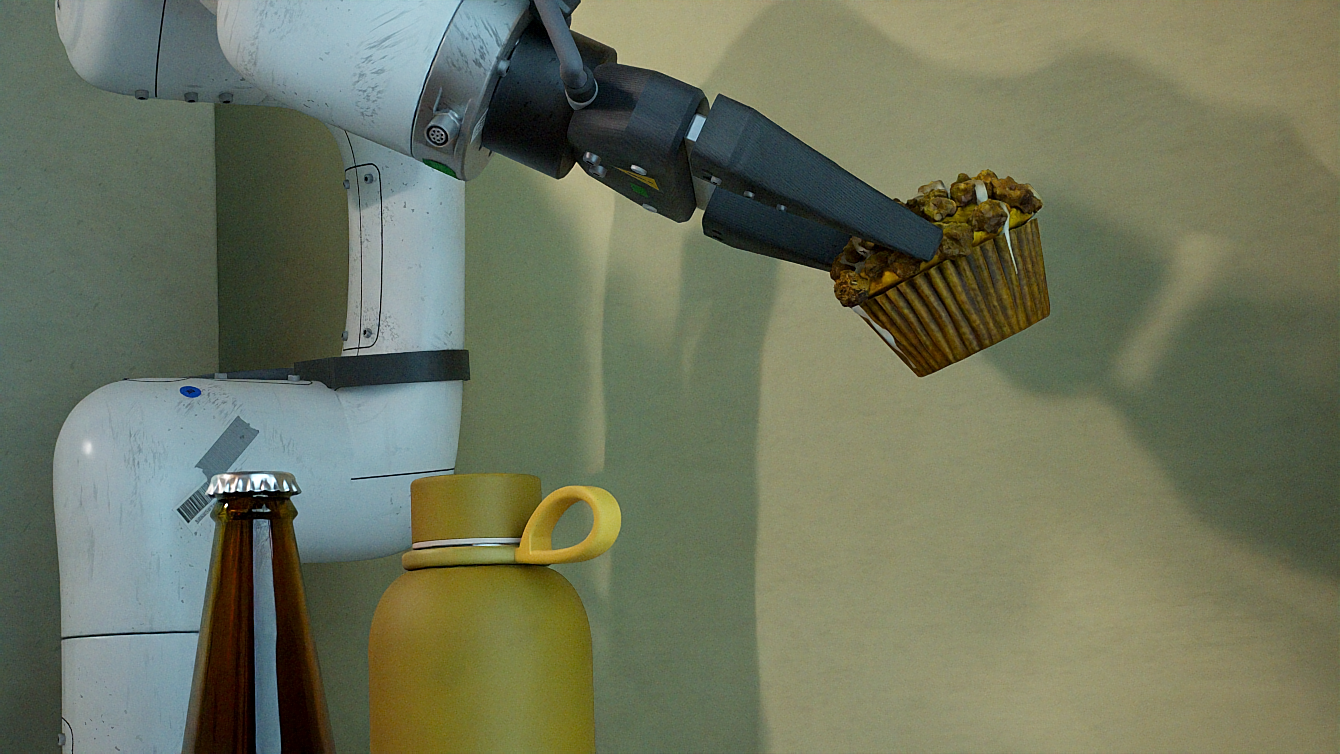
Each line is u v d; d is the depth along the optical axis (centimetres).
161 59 116.6
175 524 114.8
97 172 140.3
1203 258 110.7
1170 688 110.5
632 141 90.8
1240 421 109.0
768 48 127.1
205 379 119.1
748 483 126.3
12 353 135.4
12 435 134.9
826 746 122.2
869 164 122.6
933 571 118.8
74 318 138.3
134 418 115.6
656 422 130.4
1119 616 112.3
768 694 124.7
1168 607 110.7
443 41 93.7
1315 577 106.4
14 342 135.6
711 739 126.8
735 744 125.8
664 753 128.8
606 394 132.8
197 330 143.9
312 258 148.3
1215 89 110.8
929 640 118.7
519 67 94.9
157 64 116.8
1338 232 106.6
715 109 88.8
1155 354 111.9
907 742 119.2
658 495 130.1
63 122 139.1
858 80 123.4
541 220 136.6
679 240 130.2
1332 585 105.9
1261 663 107.7
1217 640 109.1
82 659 114.7
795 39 126.0
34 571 135.0
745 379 126.8
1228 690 108.7
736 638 126.2
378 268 121.6
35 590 134.9
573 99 92.2
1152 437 111.8
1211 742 109.0
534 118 95.0
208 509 115.6
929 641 118.7
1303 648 106.5
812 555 123.5
